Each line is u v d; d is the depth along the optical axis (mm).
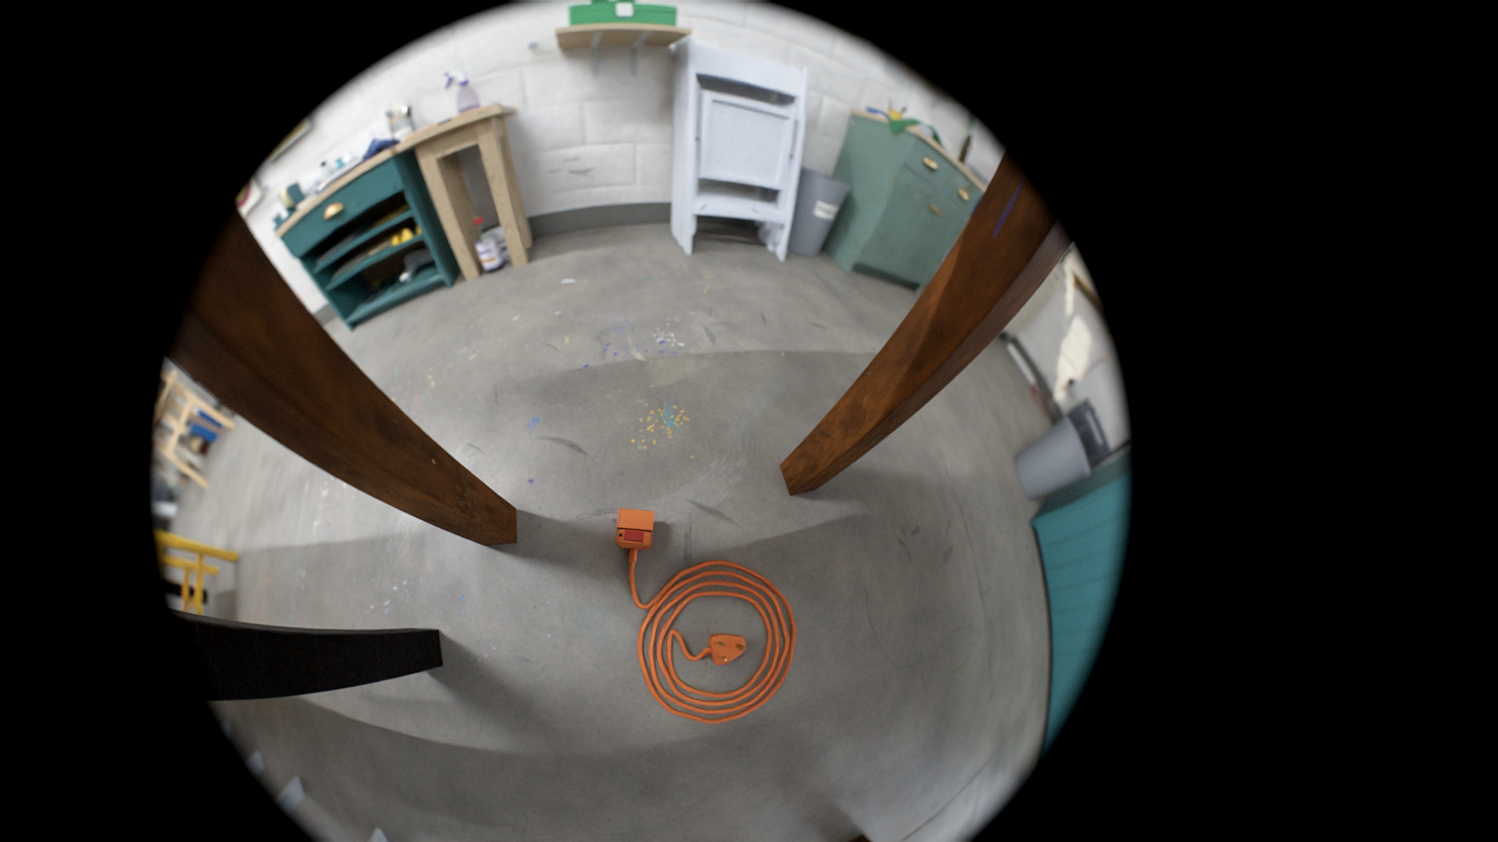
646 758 358
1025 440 655
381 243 648
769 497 546
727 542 513
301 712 275
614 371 665
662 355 688
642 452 582
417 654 351
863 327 797
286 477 550
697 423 610
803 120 435
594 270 862
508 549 503
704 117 476
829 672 408
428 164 421
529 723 378
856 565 488
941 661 379
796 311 795
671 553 505
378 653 268
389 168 353
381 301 789
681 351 695
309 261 468
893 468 575
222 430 683
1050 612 321
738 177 678
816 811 275
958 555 479
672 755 360
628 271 856
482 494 398
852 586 472
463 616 449
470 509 354
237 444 621
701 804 312
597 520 528
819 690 396
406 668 312
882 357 261
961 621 410
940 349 179
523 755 349
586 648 439
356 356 752
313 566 452
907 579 468
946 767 240
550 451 582
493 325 751
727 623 456
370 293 833
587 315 753
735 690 408
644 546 465
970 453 604
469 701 384
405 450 231
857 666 407
